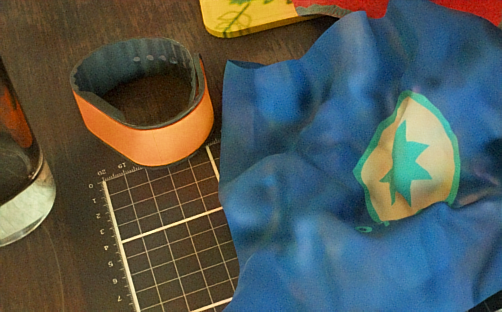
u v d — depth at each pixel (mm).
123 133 525
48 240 522
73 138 566
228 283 480
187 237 503
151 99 574
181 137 523
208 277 485
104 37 616
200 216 510
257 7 600
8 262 517
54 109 584
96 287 493
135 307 481
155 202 521
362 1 563
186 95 571
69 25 630
